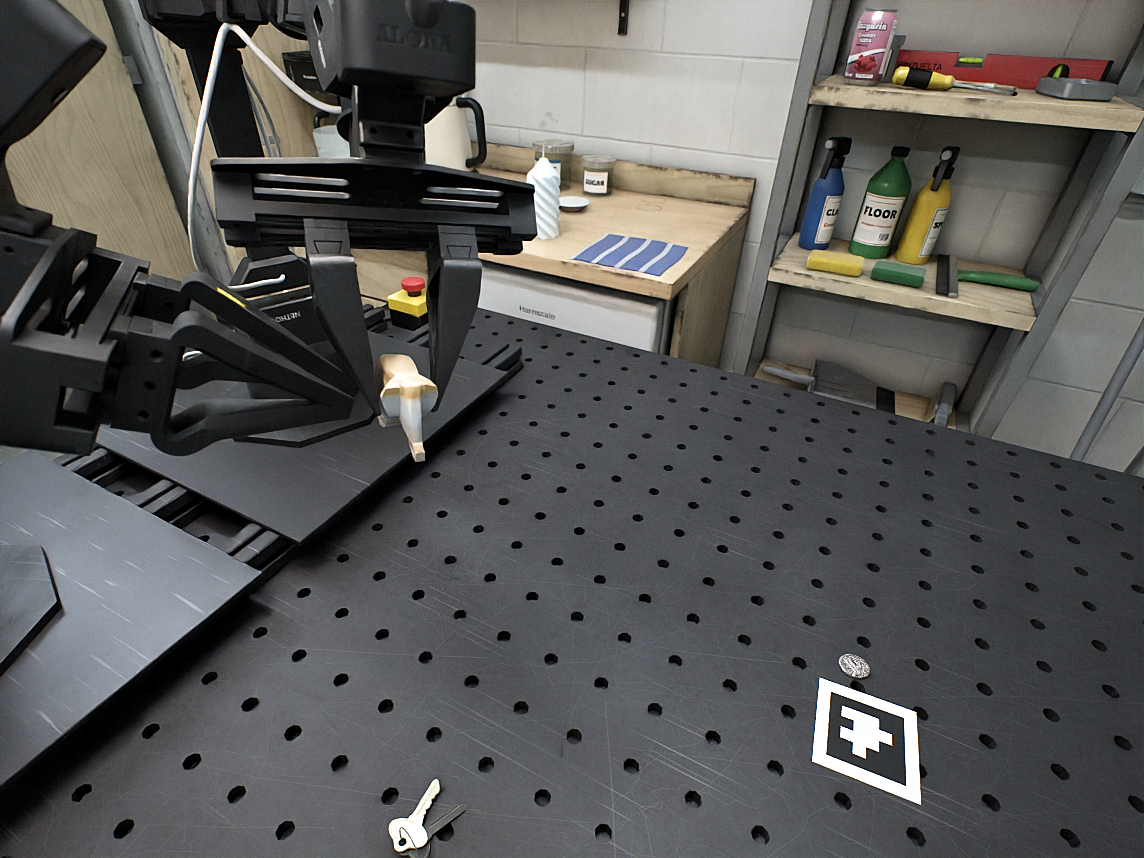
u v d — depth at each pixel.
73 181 2.123
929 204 1.240
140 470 0.722
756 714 0.494
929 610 0.585
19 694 0.442
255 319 0.282
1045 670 0.543
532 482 0.724
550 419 0.835
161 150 2.459
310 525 0.591
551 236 1.259
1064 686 0.522
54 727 0.423
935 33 1.182
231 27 0.409
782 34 1.297
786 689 0.512
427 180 0.287
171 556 0.554
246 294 0.655
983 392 1.487
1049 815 0.437
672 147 1.524
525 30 1.541
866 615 0.578
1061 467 0.778
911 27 1.194
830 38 1.229
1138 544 0.667
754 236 1.545
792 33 1.288
